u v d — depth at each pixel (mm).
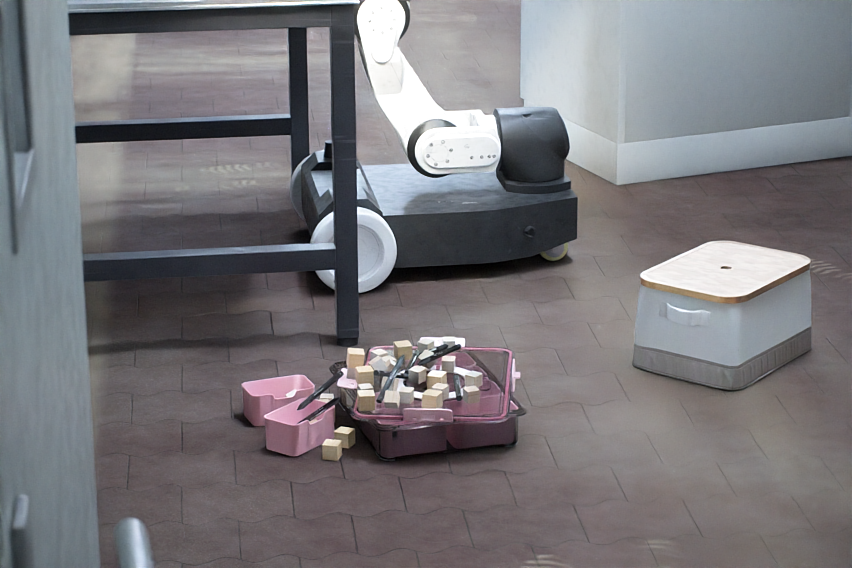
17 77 1402
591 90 6067
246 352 4744
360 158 6294
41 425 1423
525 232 5215
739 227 5613
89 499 1956
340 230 4690
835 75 6181
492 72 7352
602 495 4001
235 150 6390
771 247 5446
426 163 5239
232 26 4525
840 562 3728
